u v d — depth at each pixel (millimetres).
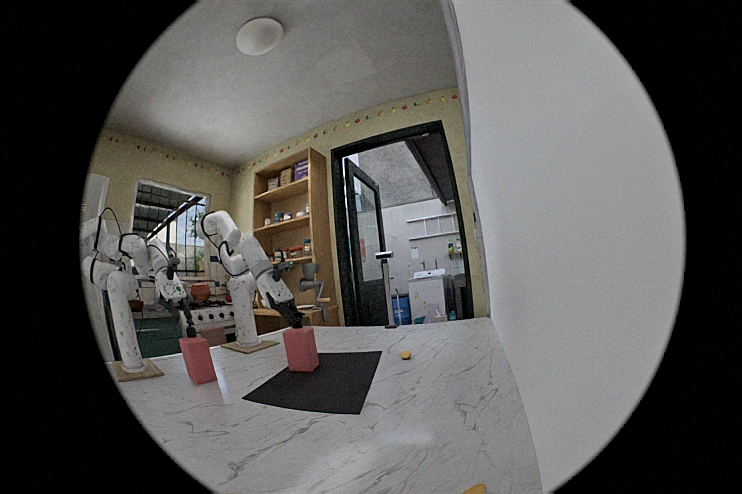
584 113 94
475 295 1493
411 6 849
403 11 891
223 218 845
